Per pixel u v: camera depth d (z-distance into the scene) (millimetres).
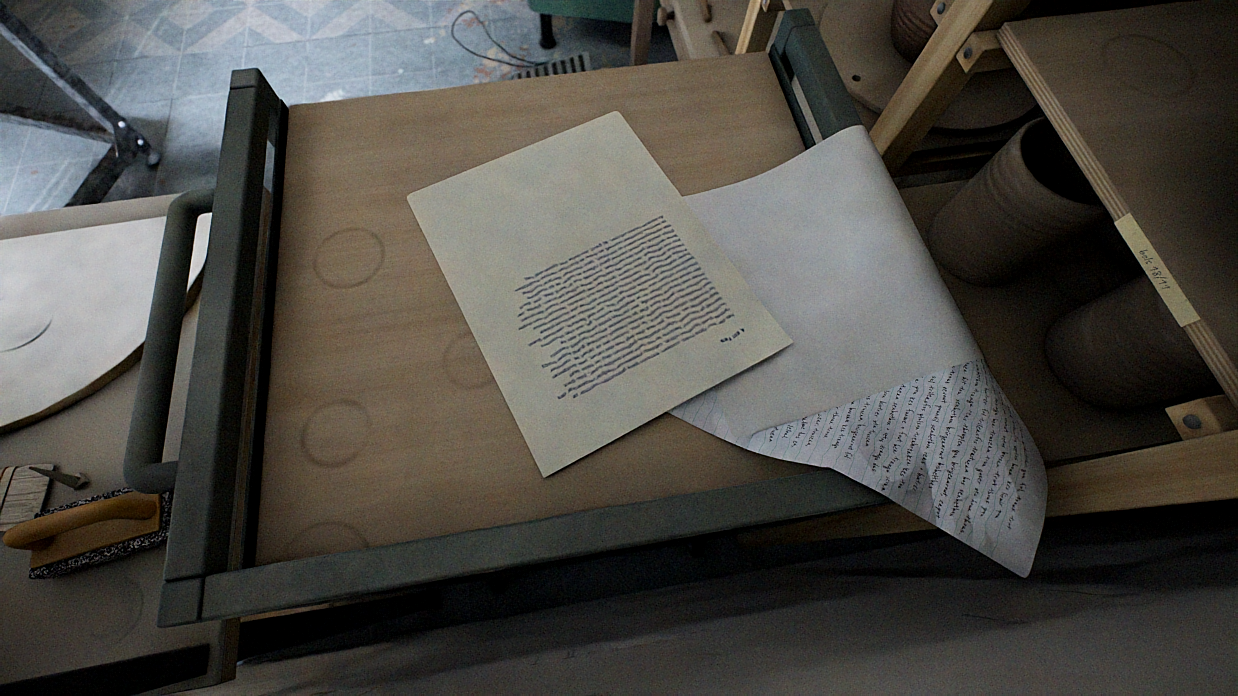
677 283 438
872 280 408
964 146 616
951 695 228
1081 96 373
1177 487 318
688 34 1013
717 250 451
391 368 411
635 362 413
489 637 804
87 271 606
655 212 467
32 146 1711
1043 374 506
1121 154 353
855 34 670
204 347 374
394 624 1193
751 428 390
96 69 1843
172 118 1760
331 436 391
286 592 314
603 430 391
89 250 617
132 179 1663
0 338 574
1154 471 329
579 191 477
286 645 601
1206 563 412
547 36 1857
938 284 396
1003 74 645
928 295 391
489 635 834
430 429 393
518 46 1899
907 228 414
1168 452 320
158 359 414
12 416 541
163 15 1950
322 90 1812
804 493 338
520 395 403
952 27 431
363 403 401
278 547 361
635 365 412
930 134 619
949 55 438
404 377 409
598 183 480
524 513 371
